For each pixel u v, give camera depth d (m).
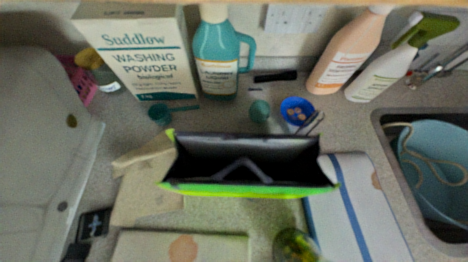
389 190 0.420
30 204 0.249
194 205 0.394
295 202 0.402
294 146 0.306
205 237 0.361
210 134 0.281
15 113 0.237
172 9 0.318
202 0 0.185
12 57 0.266
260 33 0.477
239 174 0.428
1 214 0.216
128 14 0.307
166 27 0.320
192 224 0.377
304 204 0.394
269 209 0.394
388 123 0.549
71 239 0.360
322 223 0.377
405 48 0.386
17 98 0.243
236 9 0.419
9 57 0.265
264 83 0.569
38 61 0.278
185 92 0.495
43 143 0.268
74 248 0.347
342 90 0.562
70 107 0.321
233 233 0.371
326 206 0.394
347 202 0.399
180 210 0.389
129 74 0.418
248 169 0.434
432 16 0.323
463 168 0.541
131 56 0.372
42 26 0.447
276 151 0.338
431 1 0.191
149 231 0.365
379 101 0.545
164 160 0.440
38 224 0.258
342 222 0.380
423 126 0.551
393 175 0.437
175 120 0.496
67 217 0.301
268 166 0.439
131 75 0.421
